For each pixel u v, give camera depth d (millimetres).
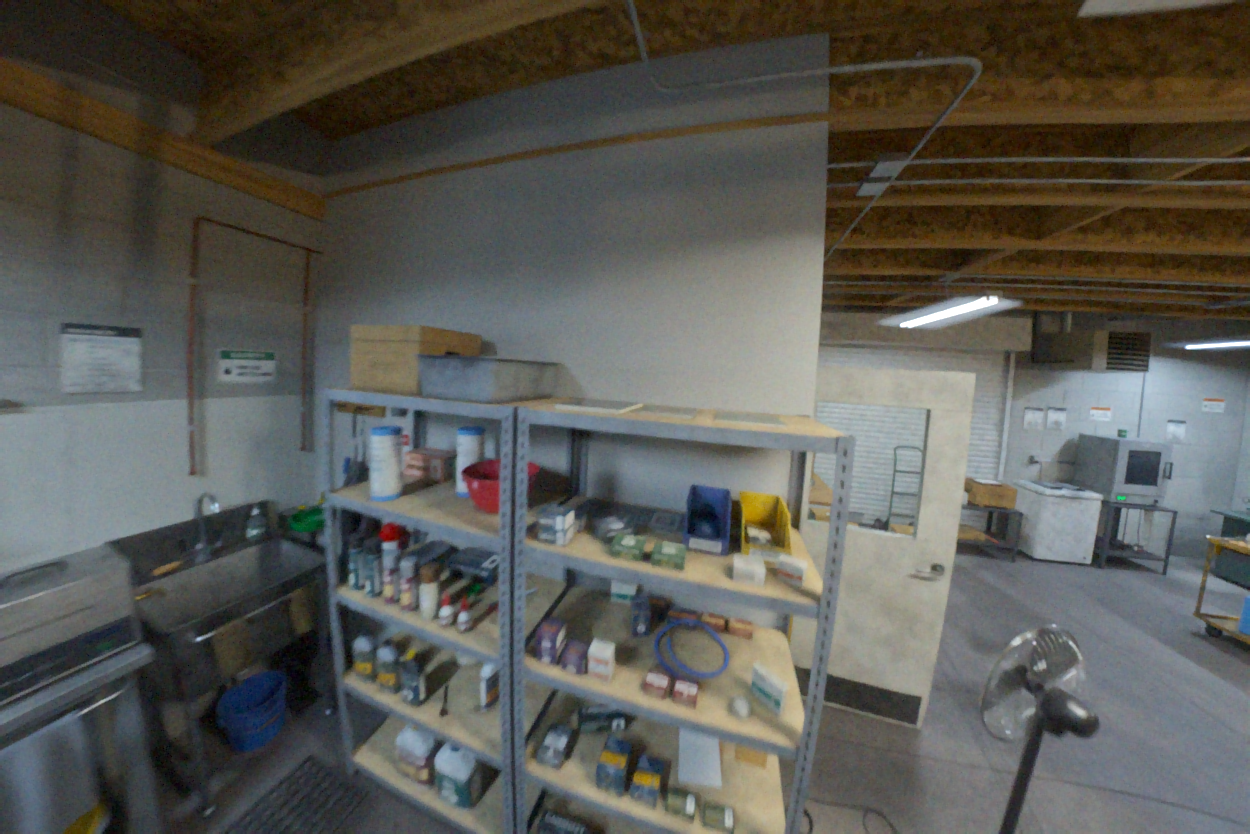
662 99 1287
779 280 1193
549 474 1465
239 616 1162
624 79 1327
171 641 971
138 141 1095
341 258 1799
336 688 1666
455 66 1377
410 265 1654
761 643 1142
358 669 1261
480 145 1525
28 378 922
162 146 1163
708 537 1065
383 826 1117
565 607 1281
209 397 1431
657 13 1133
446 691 1266
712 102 1236
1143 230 1739
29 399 925
